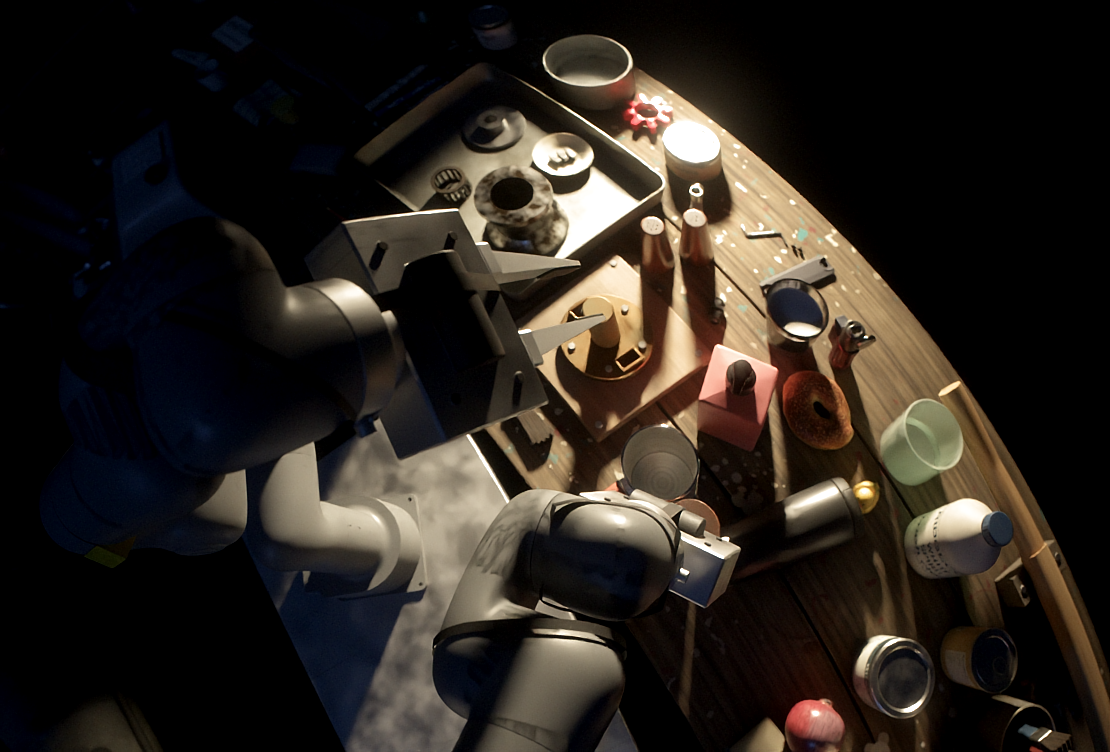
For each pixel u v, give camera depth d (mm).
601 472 821
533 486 860
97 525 400
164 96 1955
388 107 843
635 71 677
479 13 689
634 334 745
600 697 400
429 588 914
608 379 770
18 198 1543
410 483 907
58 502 409
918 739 679
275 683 1996
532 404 354
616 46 629
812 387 664
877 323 624
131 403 321
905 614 673
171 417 261
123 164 1622
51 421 2298
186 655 2122
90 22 1423
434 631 918
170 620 2146
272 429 272
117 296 254
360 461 933
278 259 1838
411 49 1068
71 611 2325
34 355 1702
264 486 676
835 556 707
